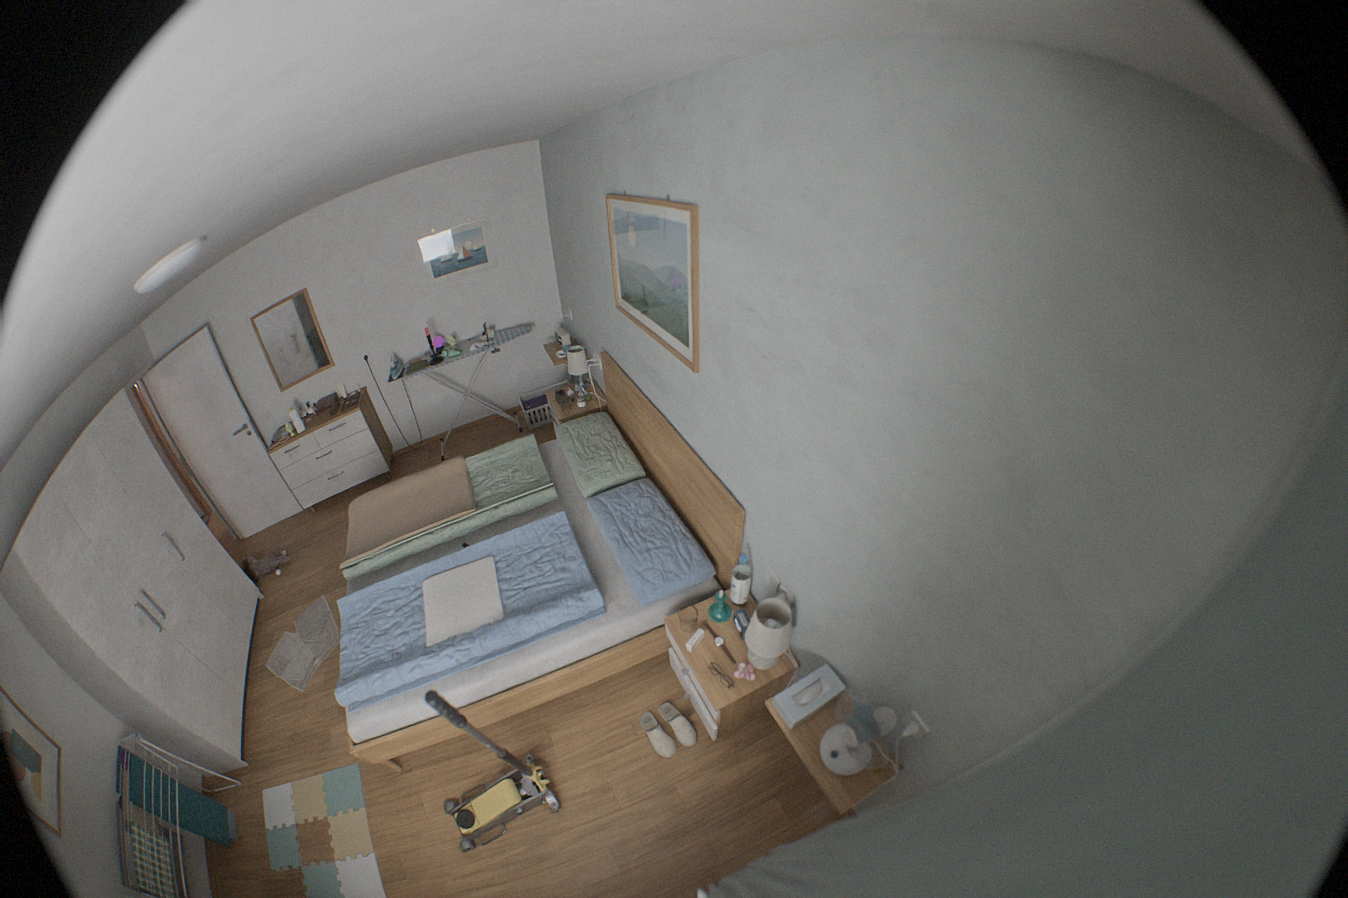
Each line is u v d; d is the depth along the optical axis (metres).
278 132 0.354
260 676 2.007
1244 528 0.254
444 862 1.478
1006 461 0.641
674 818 1.721
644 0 0.342
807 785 1.806
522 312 3.465
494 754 1.898
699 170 1.082
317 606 2.451
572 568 1.986
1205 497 0.313
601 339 2.729
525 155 2.548
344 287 2.482
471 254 2.897
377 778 1.718
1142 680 0.105
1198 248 0.204
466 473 2.439
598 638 1.872
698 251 1.283
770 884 0.353
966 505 0.757
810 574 1.406
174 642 1.278
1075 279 0.402
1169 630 0.107
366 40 0.220
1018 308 0.511
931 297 0.653
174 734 1.092
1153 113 0.146
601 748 1.953
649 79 0.931
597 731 2.014
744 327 1.239
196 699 1.318
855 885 0.184
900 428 0.853
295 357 2.546
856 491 1.060
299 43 0.133
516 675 1.756
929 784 1.100
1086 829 0.060
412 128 0.899
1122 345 0.376
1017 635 0.711
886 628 1.118
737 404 1.454
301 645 2.217
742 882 0.517
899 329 0.752
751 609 1.855
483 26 0.328
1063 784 0.102
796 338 1.049
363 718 1.503
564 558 2.020
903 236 0.642
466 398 3.446
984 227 0.495
